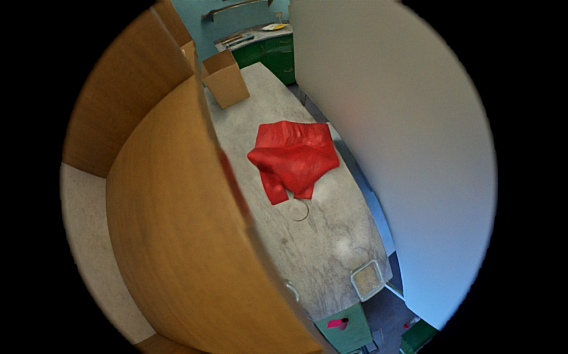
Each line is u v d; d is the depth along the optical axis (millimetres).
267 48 912
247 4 461
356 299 364
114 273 57
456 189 106
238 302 60
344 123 461
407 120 196
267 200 483
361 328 576
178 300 62
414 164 230
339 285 392
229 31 766
